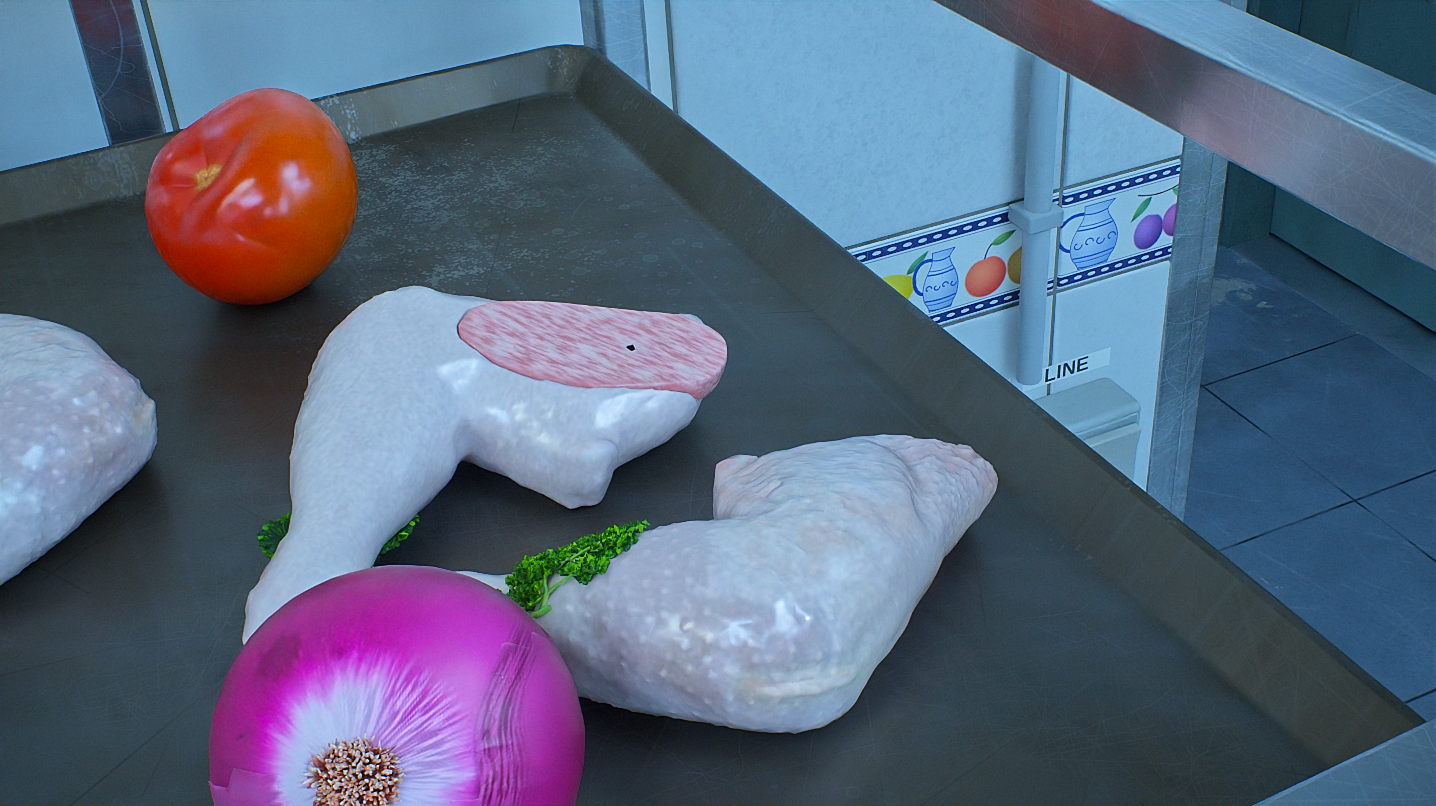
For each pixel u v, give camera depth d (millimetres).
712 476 497
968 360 514
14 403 470
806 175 957
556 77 747
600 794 394
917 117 971
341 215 577
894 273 1021
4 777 409
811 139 947
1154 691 412
